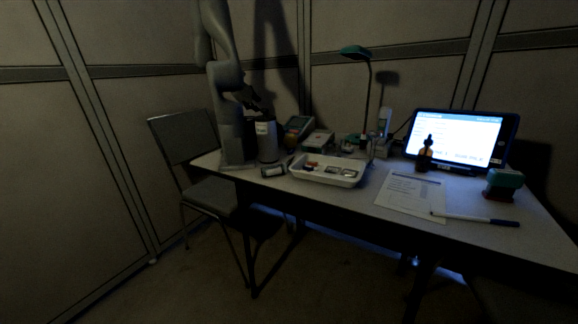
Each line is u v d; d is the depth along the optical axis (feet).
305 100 3.691
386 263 3.823
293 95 3.800
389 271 3.672
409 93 2.851
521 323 1.597
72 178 2.895
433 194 1.669
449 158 2.035
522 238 1.223
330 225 4.513
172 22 3.665
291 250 4.227
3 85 2.280
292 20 3.301
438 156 2.091
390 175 1.993
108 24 2.938
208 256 4.211
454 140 2.028
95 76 2.902
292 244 4.370
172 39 3.715
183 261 4.134
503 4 2.121
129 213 3.605
